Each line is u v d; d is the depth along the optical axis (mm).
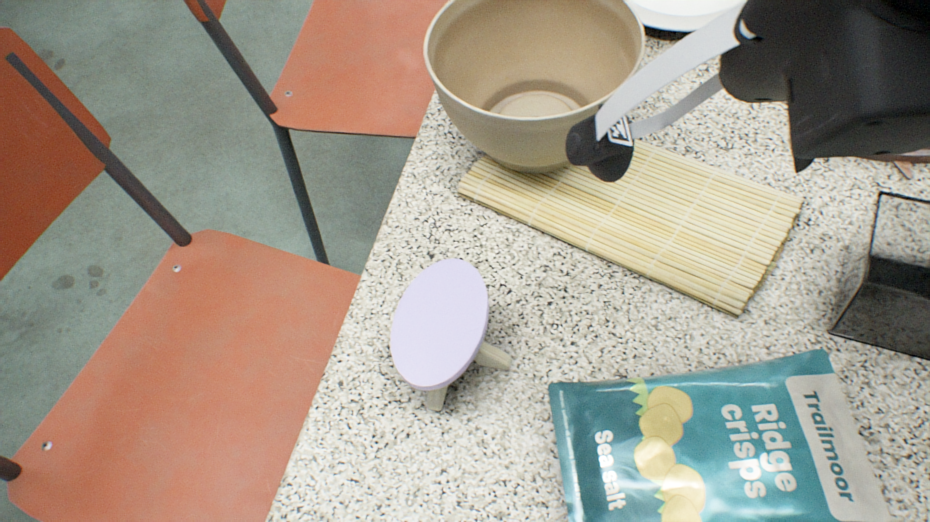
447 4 587
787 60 233
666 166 614
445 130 673
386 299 586
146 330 938
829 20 206
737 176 600
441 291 518
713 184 599
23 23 2042
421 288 521
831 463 451
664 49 696
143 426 869
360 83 1130
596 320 556
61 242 1615
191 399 881
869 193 588
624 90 321
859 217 577
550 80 658
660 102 662
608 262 581
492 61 647
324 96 1122
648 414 474
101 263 1572
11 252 794
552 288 575
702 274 553
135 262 1563
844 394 506
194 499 815
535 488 496
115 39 1961
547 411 523
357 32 1193
